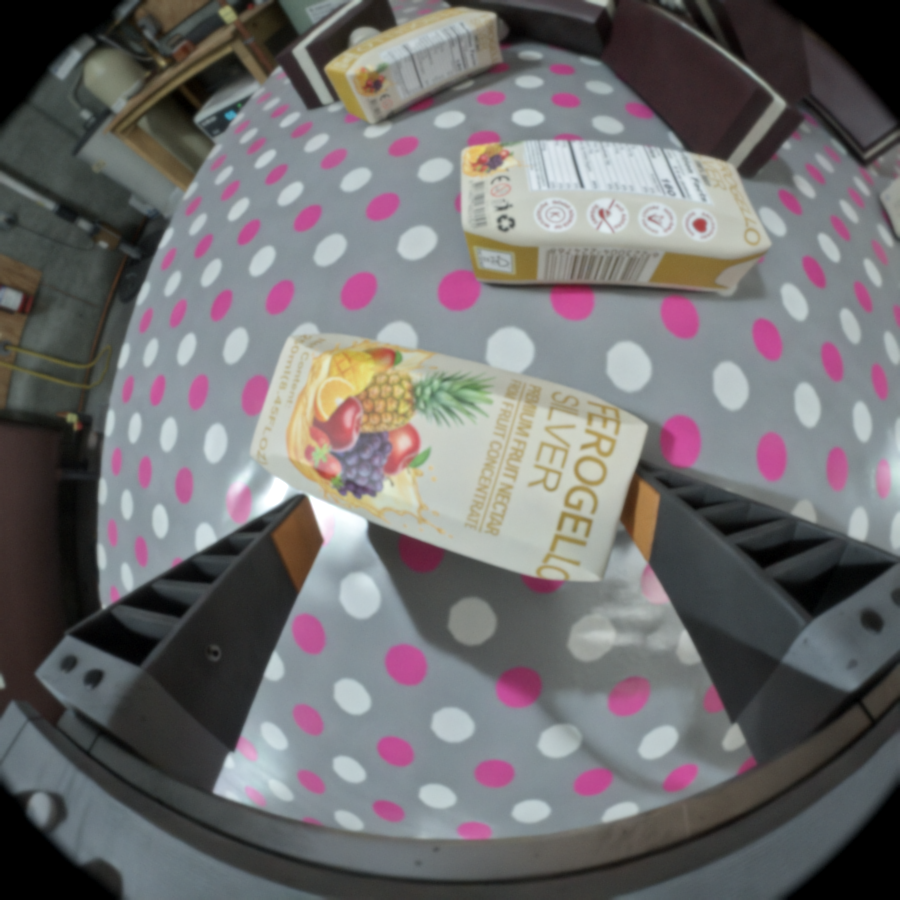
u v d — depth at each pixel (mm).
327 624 123
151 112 643
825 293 91
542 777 100
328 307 134
